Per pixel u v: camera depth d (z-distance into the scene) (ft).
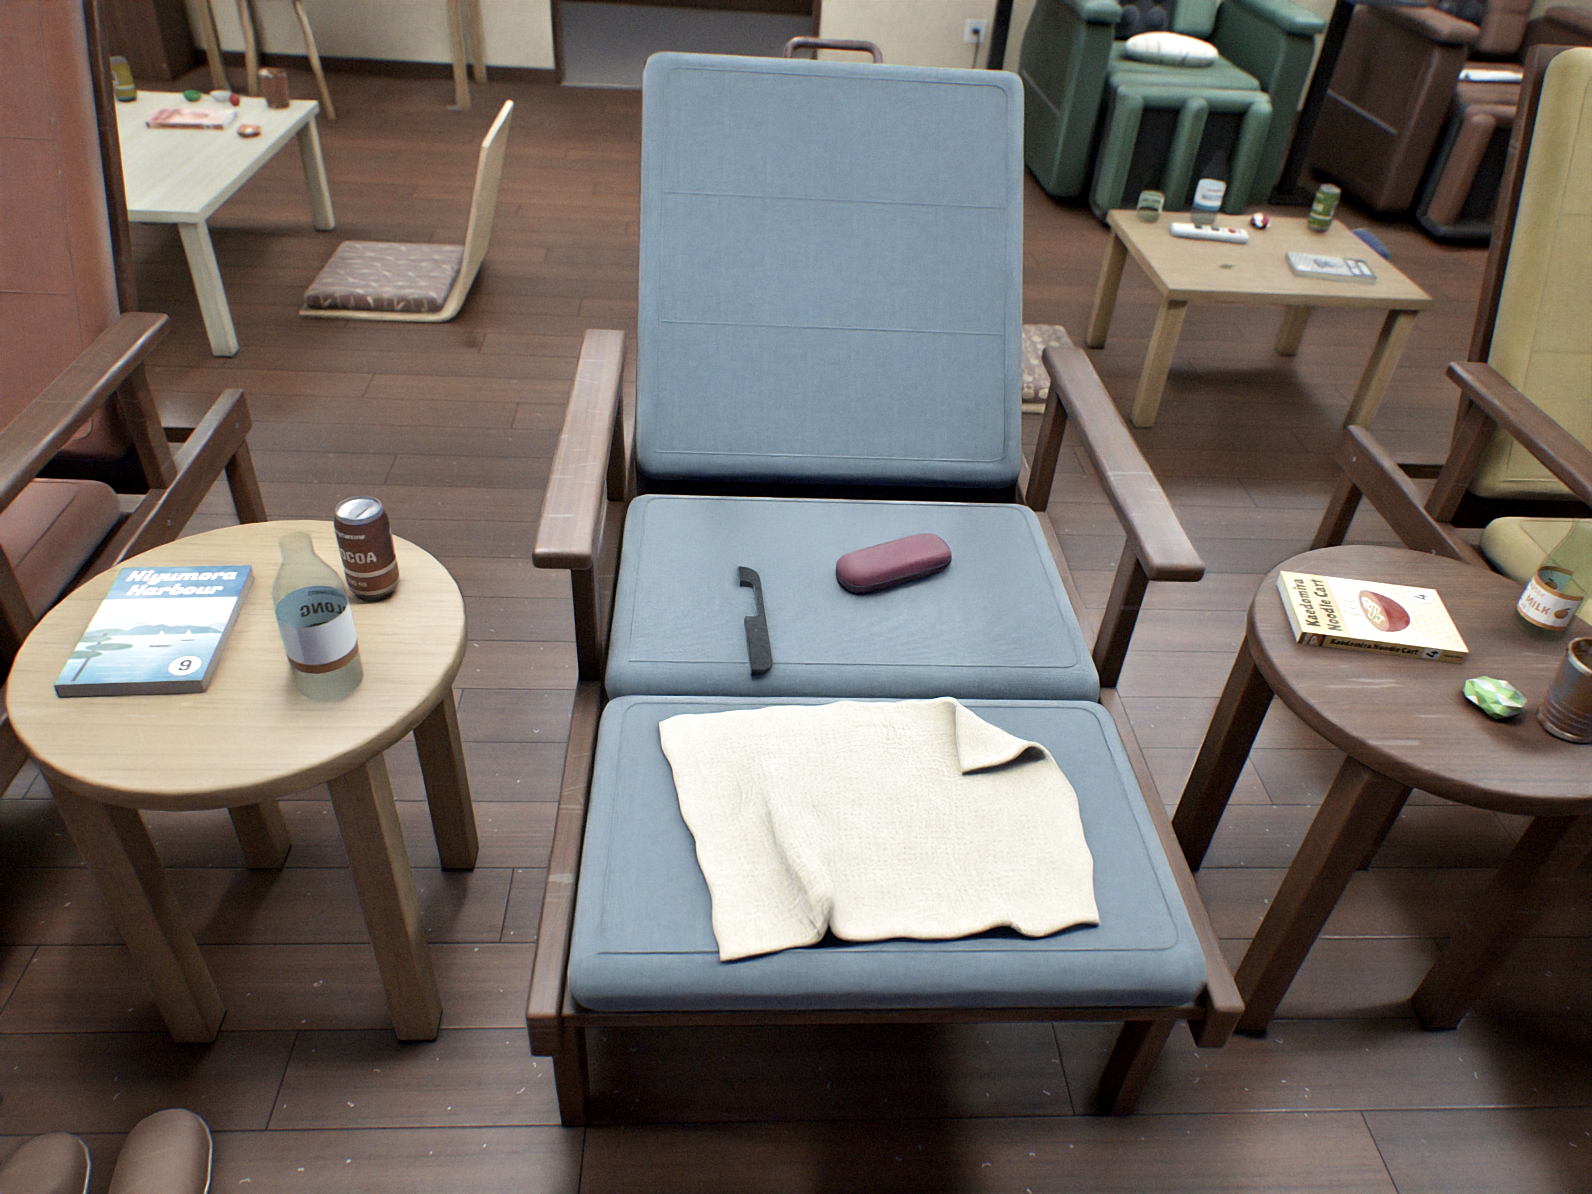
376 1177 3.962
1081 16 11.430
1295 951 4.293
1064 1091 4.379
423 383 8.563
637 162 13.113
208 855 5.000
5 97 4.648
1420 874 5.360
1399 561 4.504
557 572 6.800
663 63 5.396
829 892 3.292
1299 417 9.048
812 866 3.388
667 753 3.856
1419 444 8.814
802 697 4.194
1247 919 5.087
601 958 3.237
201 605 3.736
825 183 5.438
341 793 3.502
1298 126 13.275
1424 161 12.461
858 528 5.031
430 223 11.176
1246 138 11.792
